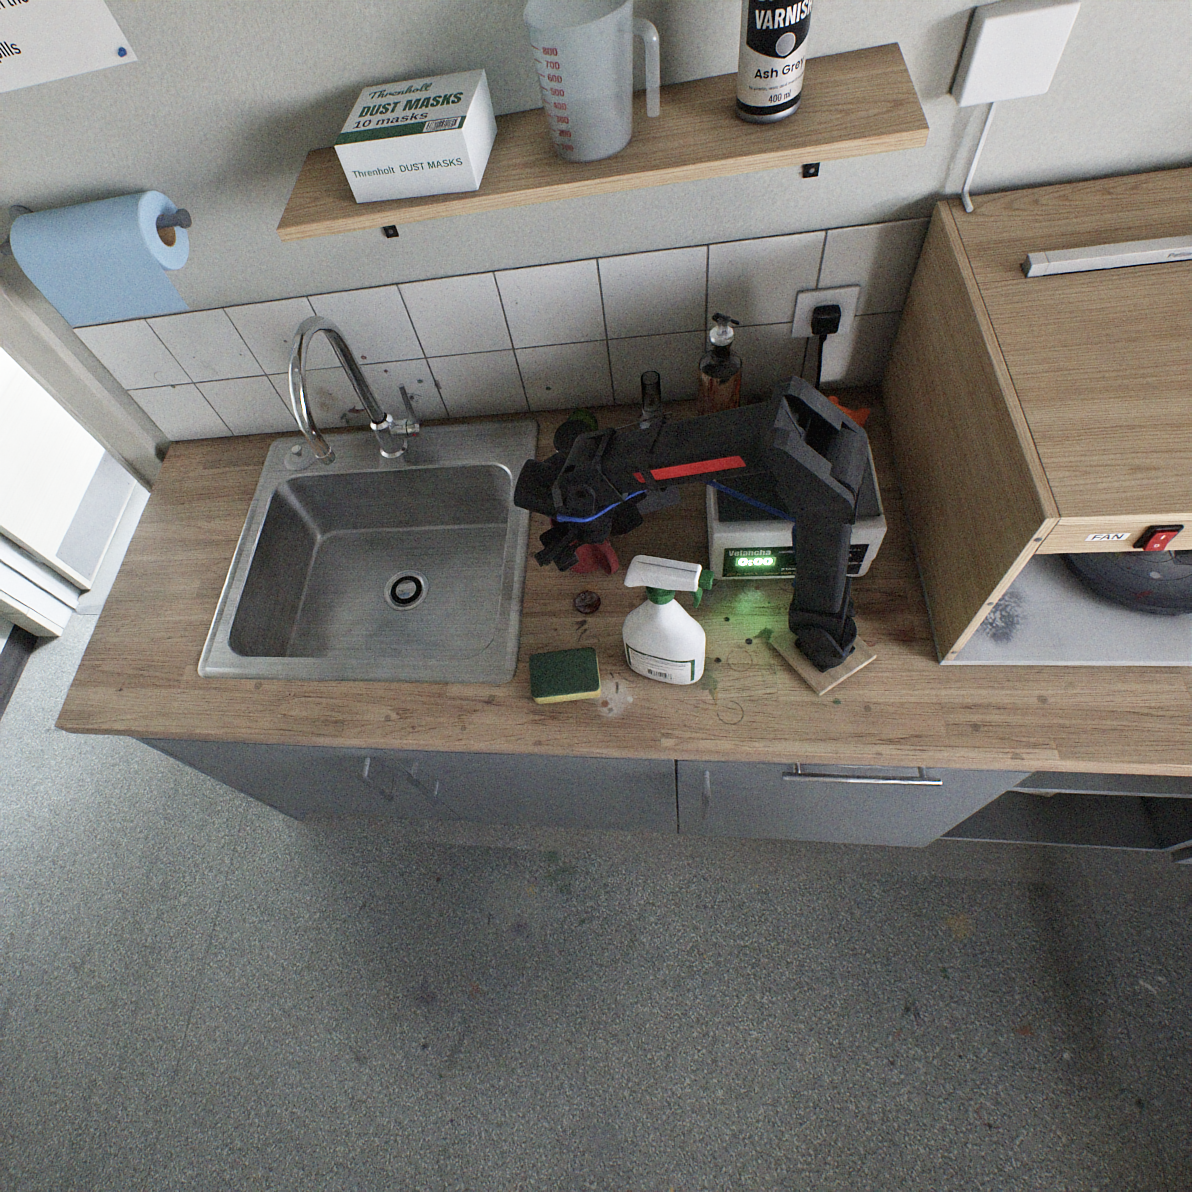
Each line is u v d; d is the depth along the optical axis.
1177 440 0.664
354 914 1.807
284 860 1.919
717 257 1.009
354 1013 1.690
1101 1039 1.372
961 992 1.456
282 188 0.998
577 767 1.217
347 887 1.845
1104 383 0.712
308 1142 1.577
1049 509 0.658
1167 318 0.734
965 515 0.835
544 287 1.084
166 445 1.538
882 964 1.510
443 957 1.709
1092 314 0.757
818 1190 1.354
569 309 1.114
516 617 1.106
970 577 0.825
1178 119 0.808
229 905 1.889
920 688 0.922
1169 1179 1.253
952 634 0.884
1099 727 0.853
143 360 1.309
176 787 2.104
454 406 1.329
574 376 1.234
